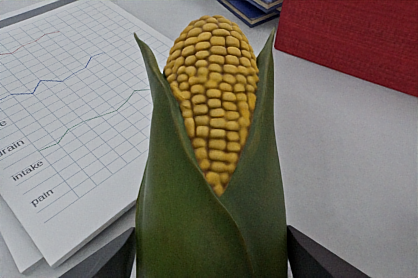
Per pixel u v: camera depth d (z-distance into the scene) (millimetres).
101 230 187
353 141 237
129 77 268
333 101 264
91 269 89
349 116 253
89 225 184
